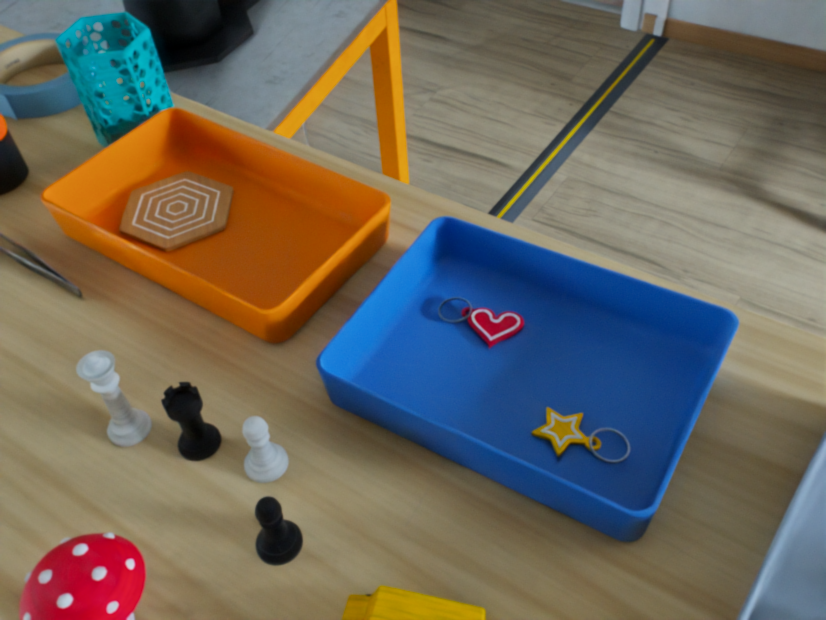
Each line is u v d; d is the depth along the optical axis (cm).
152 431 51.8
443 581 44.1
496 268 58.3
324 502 47.7
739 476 47.3
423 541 45.7
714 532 45.1
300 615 43.4
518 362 53.3
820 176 201.0
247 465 49.1
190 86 113.1
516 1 267.6
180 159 70.3
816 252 184.2
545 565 44.4
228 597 44.3
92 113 69.3
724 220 193.0
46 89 74.5
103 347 56.8
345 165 69.0
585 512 44.1
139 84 73.3
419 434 48.1
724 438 49.0
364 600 41.6
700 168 206.1
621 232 192.5
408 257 55.8
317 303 56.8
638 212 196.7
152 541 46.8
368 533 46.2
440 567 44.6
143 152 68.3
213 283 60.0
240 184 67.6
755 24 232.0
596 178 206.2
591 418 50.1
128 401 53.5
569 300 56.3
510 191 204.4
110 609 38.8
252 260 61.4
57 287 61.1
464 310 56.2
